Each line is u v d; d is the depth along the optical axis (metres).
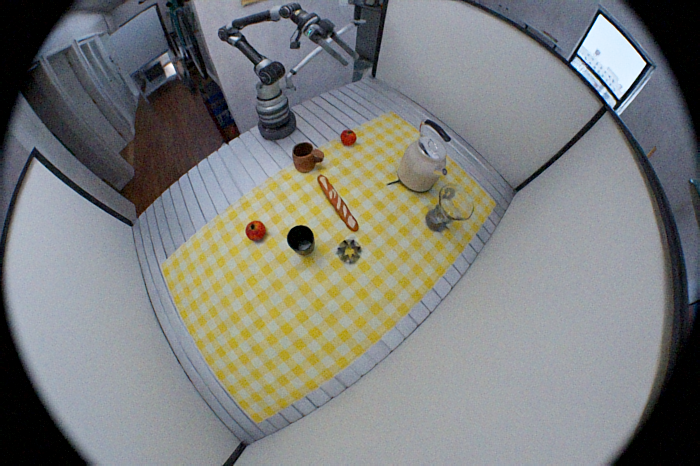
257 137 0.817
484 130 0.775
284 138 0.819
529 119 0.551
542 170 0.612
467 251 0.679
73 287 0.166
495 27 0.388
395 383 0.357
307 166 0.723
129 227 0.587
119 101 1.437
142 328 0.386
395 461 0.140
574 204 0.277
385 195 0.739
